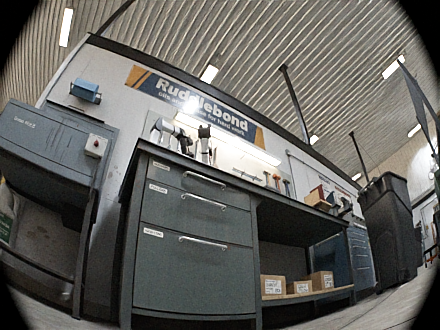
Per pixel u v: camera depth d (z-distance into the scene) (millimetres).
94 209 1207
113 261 1368
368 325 445
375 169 9640
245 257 1245
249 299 1127
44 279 1024
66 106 1676
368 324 460
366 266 2495
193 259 1063
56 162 920
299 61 5646
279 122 7604
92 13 4097
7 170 864
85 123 1721
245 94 6700
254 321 1095
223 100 3075
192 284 997
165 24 4797
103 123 1847
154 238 997
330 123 7494
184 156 1275
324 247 2595
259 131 3283
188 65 5856
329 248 2519
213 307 996
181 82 2772
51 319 430
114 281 1285
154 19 4643
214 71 5812
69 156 985
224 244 1206
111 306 1186
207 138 1543
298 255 2612
